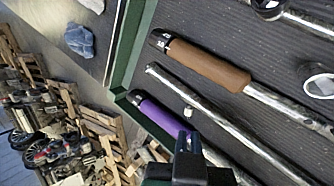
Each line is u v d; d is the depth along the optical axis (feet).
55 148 6.009
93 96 7.674
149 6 0.823
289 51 0.560
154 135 1.038
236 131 0.722
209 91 0.800
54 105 7.954
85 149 6.185
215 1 0.634
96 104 7.803
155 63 0.935
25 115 6.932
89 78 7.249
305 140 0.636
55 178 5.767
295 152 0.674
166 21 0.792
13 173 14.852
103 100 7.249
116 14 0.882
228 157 0.883
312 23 0.459
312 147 0.633
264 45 0.595
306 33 0.520
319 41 0.511
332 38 0.451
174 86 0.819
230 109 0.770
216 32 0.676
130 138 7.116
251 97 0.631
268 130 0.703
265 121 0.696
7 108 6.568
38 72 10.533
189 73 0.828
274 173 0.763
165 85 0.846
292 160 0.693
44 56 9.342
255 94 0.597
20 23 9.397
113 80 1.084
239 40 0.637
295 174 0.644
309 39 0.522
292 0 0.512
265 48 0.597
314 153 0.637
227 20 0.635
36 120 7.432
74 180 5.795
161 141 1.020
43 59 9.607
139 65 1.017
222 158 0.842
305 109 0.557
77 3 1.043
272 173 0.769
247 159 0.818
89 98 8.007
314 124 0.542
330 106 0.556
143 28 0.898
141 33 0.920
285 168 0.655
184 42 0.679
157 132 1.068
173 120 0.924
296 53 0.552
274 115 0.666
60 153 5.840
